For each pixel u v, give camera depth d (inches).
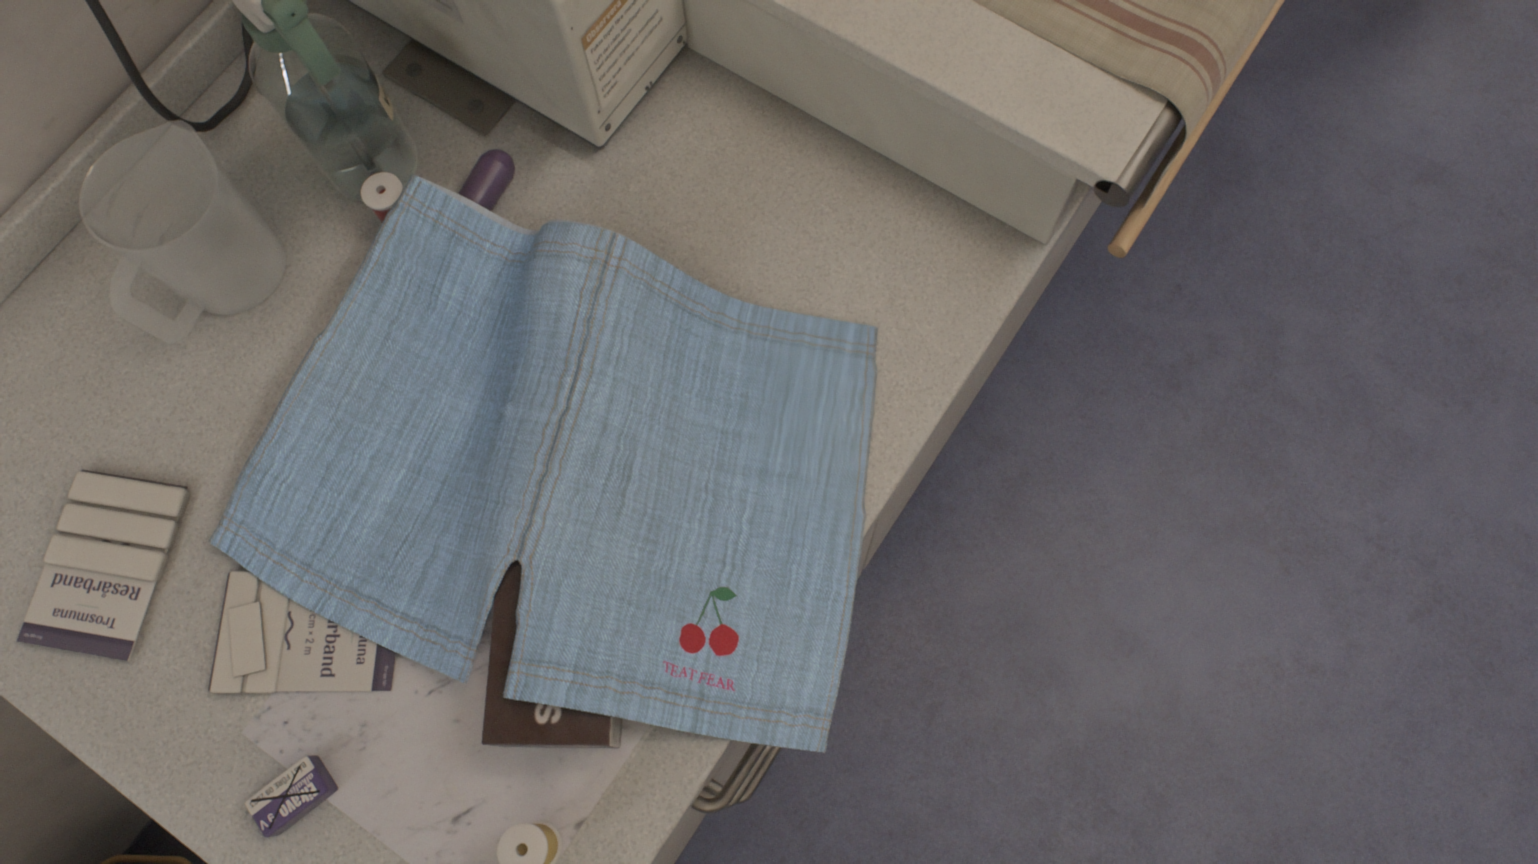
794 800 55.10
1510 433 60.35
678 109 31.23
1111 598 57.96
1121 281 63.74
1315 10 69.39
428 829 25.20
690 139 30.91
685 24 30.65
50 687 26.45
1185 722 55.89
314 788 24.87
